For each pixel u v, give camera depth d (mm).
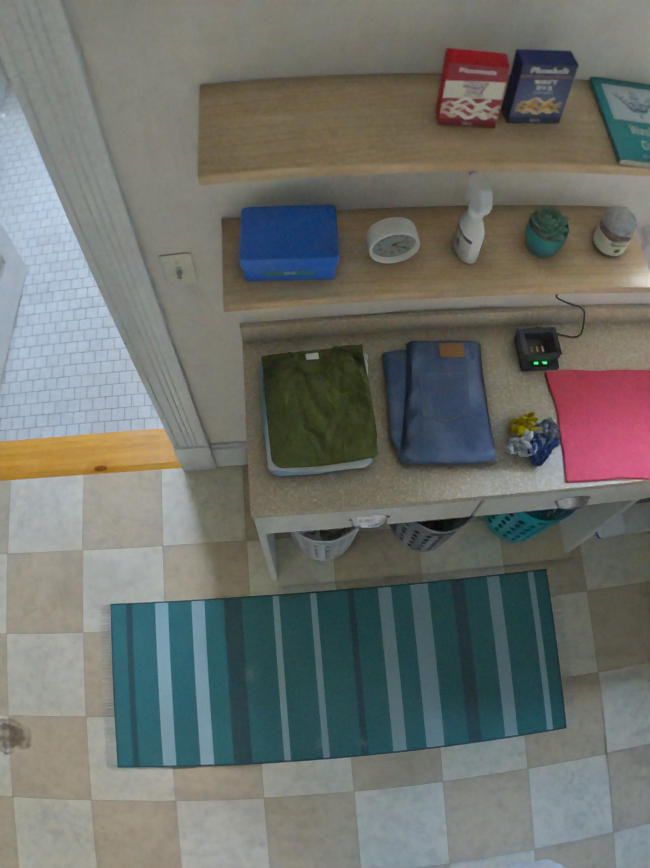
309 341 1867
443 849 2211
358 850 2215
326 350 1785
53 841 2206
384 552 2587
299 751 2336
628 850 2178
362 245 1399
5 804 2247
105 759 2321
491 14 980
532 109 1027
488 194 1212
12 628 2481
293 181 1341
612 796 2256
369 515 1789
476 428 1744
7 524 2621
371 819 2254
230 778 2306
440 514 1838
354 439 1690
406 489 1727
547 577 2544
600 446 1759
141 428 2757
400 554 2585
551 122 1056
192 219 1419
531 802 2262
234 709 2386
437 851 2209
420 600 2519
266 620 2497
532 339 1850
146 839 2222
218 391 2161
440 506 1769
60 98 1052
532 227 1358
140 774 2305
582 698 2389
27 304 2963
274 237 1316
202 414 2303
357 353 1769
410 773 2311
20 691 2399
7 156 3287
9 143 3321
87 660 2446
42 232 3101
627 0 938
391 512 1780
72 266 3029
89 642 2469
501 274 1377
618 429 1775
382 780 2303
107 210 1336
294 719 2375
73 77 1011
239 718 2375
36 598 2522
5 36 913
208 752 2332
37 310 2951
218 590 2540
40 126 1105
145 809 2261
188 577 2556
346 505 1713
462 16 985
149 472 2695
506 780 2294
